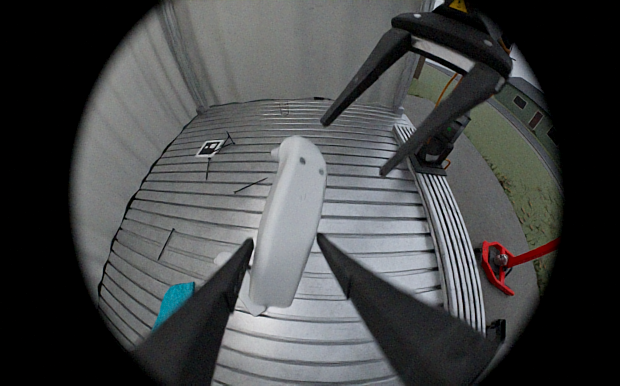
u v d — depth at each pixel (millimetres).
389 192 371
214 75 547
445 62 71
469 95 51
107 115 196
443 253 253
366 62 85
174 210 328
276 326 210
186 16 273
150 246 264
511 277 748
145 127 371
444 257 248
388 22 354
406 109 2414
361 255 297
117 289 175
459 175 1499
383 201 356
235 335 192
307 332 206
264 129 521
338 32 416
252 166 415
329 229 316
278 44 457
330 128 523
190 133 540
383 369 160
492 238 1018
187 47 398
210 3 260
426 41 65
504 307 610
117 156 269
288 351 185
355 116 584
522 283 666
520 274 730
